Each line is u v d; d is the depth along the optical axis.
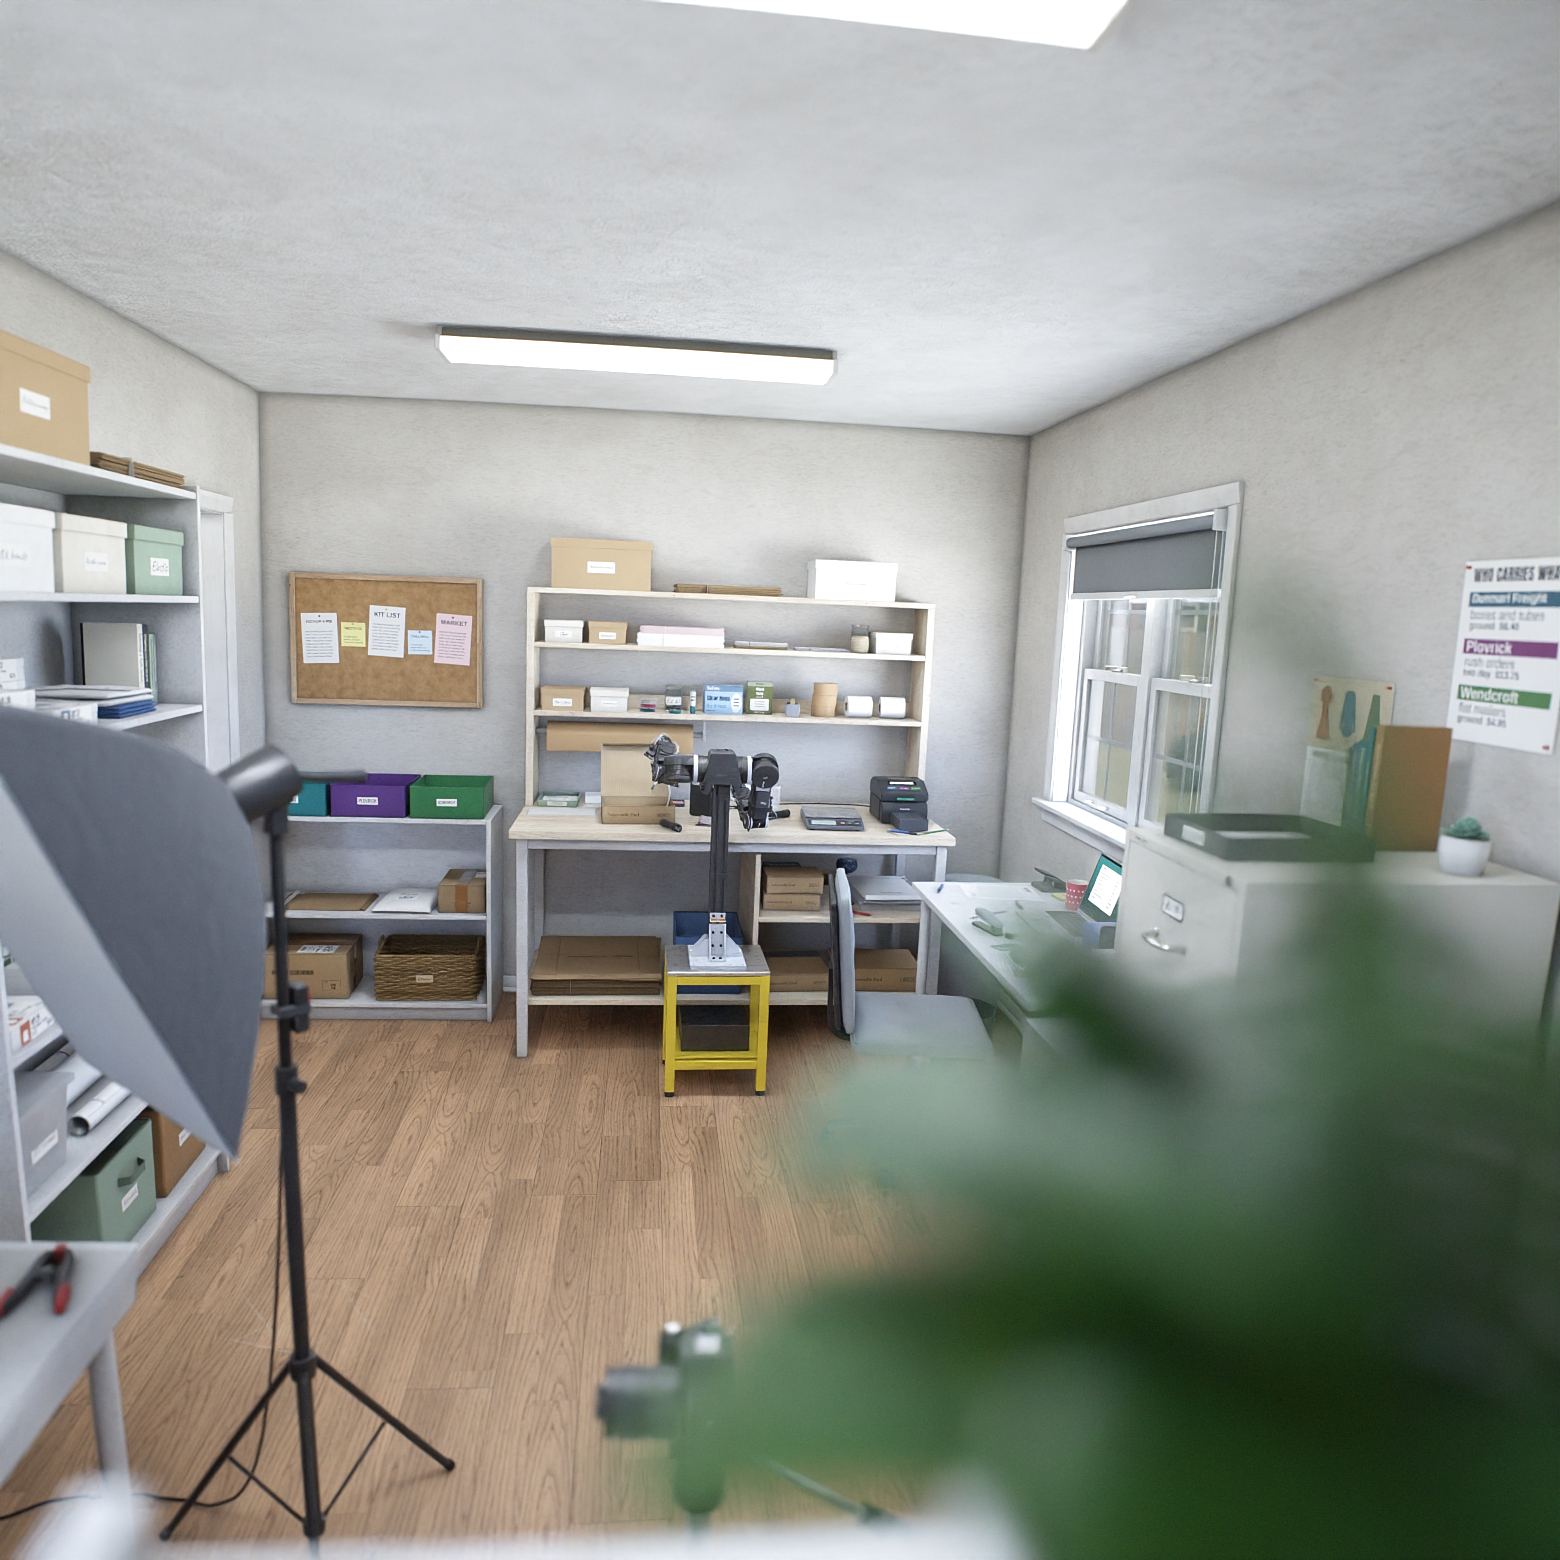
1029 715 4.658
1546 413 1.926
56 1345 1.386
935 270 2.528
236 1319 2.520
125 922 1.262
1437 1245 0.132
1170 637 3.632
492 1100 3.753
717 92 1.686
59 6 1.442
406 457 4.430
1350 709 0.138
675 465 4.559
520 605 4.580
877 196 2.092
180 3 1.441
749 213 2.213
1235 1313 0.156
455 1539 1.940
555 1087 3.881
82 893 1.206
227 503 4.008
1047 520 4.485
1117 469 3.807
